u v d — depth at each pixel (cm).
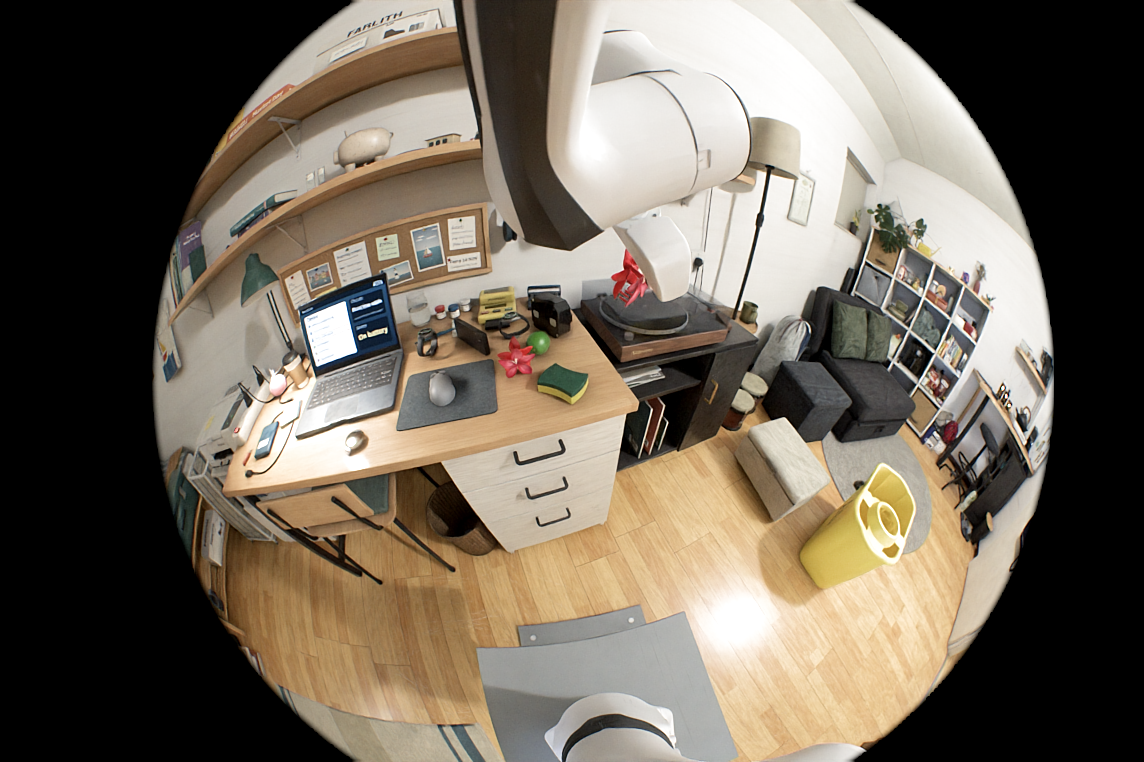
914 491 97.7
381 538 81.7
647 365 79.3
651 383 95.6
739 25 34.7
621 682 23.6
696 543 97.6
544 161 8.5
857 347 144.4
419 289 74.9
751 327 121.3
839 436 138.6
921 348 132.8
